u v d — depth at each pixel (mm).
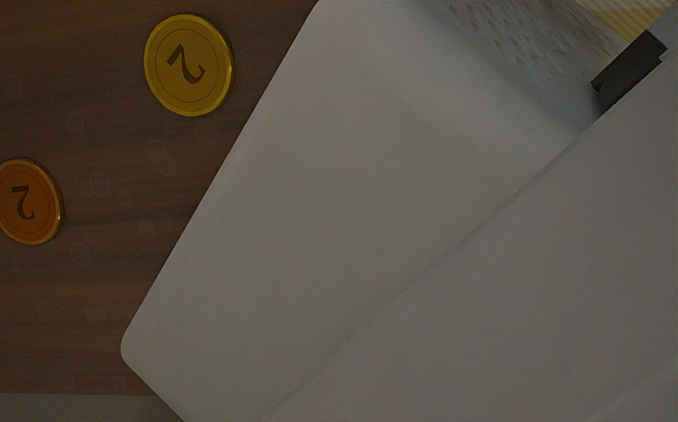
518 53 106
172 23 205
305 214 103
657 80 60
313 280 105
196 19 202
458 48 94
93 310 240
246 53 202
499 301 55
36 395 741
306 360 109
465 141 92
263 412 114
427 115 93
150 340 120
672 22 101
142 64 213
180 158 217
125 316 236
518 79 96
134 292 233
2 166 235
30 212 236
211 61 204
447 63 93
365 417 59
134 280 232
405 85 93
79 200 231
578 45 132
